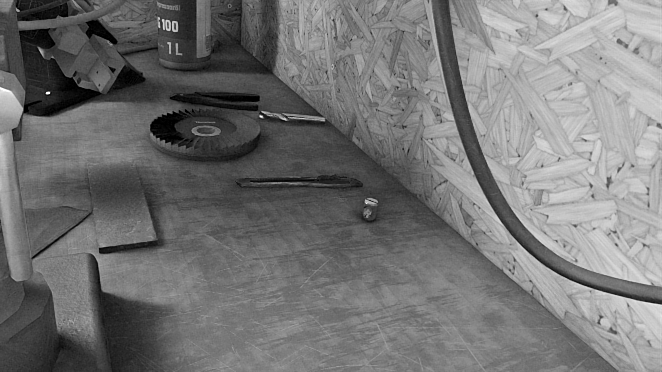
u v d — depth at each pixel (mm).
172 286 413
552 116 413
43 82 739
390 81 616
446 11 224
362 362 362
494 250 485
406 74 586
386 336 387
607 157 373
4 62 198
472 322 409
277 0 914
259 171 604
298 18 840
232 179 580
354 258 470
